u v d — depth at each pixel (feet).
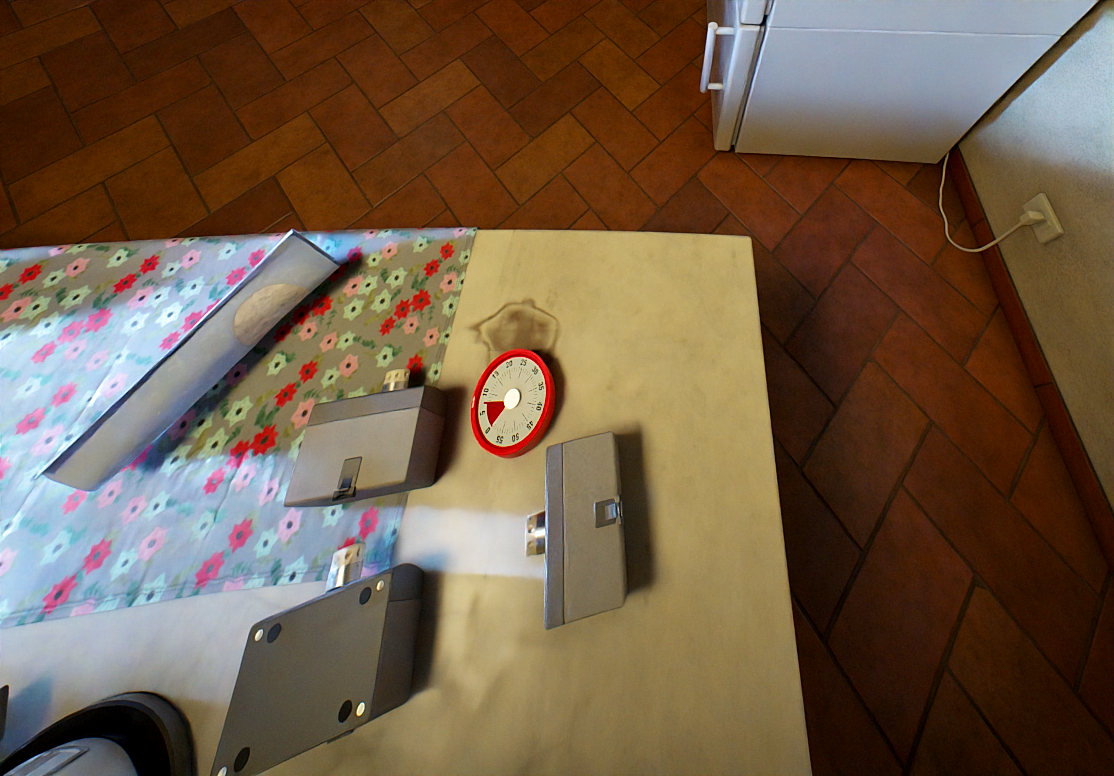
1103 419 4.224
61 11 7.136
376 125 6.161
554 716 1.837
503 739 1.822
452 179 5.778
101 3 7.206
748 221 5.503
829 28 4.172
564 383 2.242
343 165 5.902
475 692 1.864
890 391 4.763
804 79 4.690
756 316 2.369
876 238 5.432
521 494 2.076
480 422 2.085
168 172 5.917
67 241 5.578
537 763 1.801
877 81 4.667
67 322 2.445
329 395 2.250
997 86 4.643
